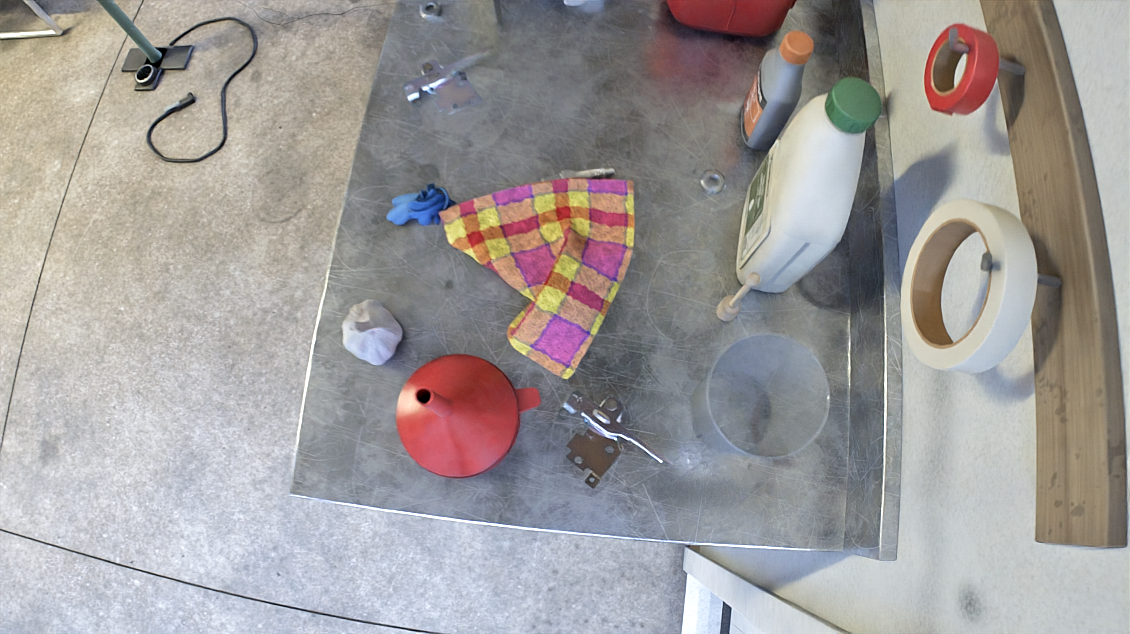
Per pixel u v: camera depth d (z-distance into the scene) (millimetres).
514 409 594
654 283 642
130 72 1706
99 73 1707
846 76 683
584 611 1377
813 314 637
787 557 779
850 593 582
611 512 588
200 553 1379
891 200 583
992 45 346
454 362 594
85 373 1476
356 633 1350
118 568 1358
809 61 713
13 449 1417
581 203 656
